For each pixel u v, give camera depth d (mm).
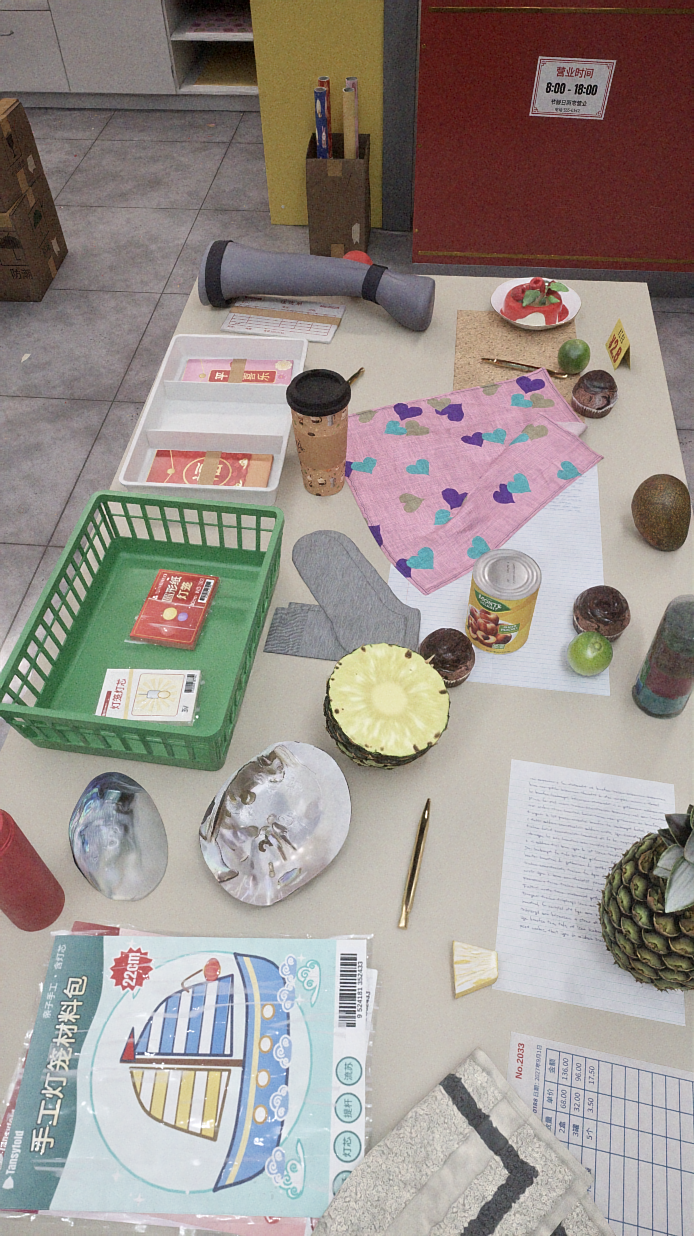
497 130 2497
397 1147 674
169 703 951
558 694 963
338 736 832
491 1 2254
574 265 2788
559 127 2472
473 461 1211
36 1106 703
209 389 1294
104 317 2847
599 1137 694
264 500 1151
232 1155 678
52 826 878
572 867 836
